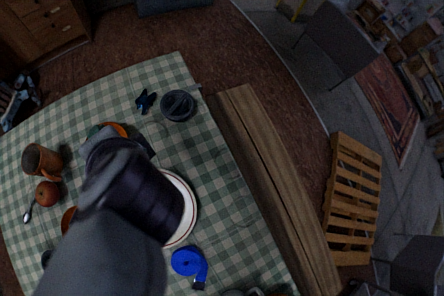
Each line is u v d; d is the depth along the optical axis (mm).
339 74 1779
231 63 1457
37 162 300
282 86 1499
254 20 1724
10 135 319
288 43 1716
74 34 1053
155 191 74
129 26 1389
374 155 1412
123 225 56
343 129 1534
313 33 1350
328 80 1686
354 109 1666
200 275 345
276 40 1685
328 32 1216
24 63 897
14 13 534
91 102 410
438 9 1930
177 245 364
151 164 83
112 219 53
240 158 765
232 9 1717
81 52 1219
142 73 462
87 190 61
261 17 1774
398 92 2203
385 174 1540
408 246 984
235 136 788
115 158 72
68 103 393
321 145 1415
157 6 1390
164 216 74
